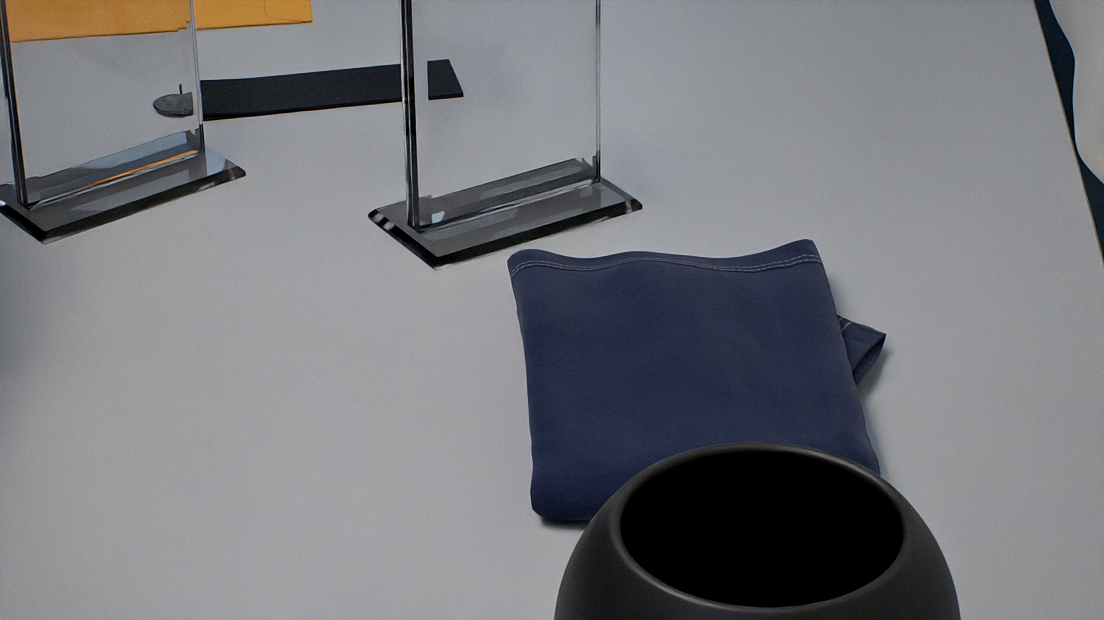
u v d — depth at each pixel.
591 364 1.052
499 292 1.160
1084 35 1.280
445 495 1.011
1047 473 1.022
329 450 1.041
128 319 1.139
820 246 1.198
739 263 1.144
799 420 1.018
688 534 0.880
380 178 1.265
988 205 1.235
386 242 1.204
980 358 1.104
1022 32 1.428
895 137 1.305
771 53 1.401
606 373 1.048
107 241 1.207
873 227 1.215
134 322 1.137
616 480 0.986
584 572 0.803
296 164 1.280
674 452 0.995
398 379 1.092
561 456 0.996
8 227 1.221
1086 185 2.873
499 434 1.052
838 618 0.766
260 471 1.027
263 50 1.410
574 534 0.987
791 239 1.204
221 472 1.027
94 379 1.093
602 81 1.368
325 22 1.445
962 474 1.022
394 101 1.345
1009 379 1.088
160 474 1.026
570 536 0.985
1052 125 1.318
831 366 1.053
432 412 1.067
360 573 0.964
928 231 1.211
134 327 1.133
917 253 1.191
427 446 1.044
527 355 1.054
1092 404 1.070
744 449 0.846
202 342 1.121
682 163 1.278
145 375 1.095
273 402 1.075
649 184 1.257
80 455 1.038
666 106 1.339
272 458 1.036
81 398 1.079
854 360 1.075
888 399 1.074
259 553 0.976
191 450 1.042
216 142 1.304
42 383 1.090
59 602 0.947
